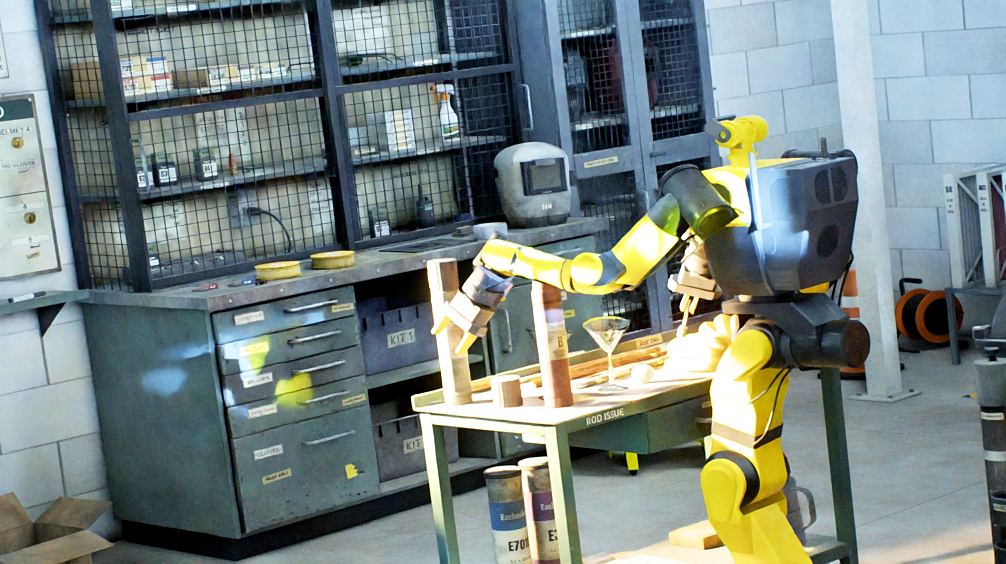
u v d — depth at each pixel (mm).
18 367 7232
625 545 6839
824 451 7844
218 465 7019
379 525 7382
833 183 4855
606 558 5691
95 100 7131
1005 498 4087
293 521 7176
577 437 5434
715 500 5088
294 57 7906
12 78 7173
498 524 5393
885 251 8576
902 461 7591
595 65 8241
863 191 8506
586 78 8371
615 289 4956
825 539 5846
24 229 7188
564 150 8141
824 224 4851
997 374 4075
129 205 7066
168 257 7585
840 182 4942
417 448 7645
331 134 7559
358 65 7620
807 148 9816
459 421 5294
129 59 7040
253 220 7763
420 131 8310
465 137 8283
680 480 7612
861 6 8414
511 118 8168
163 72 7217
